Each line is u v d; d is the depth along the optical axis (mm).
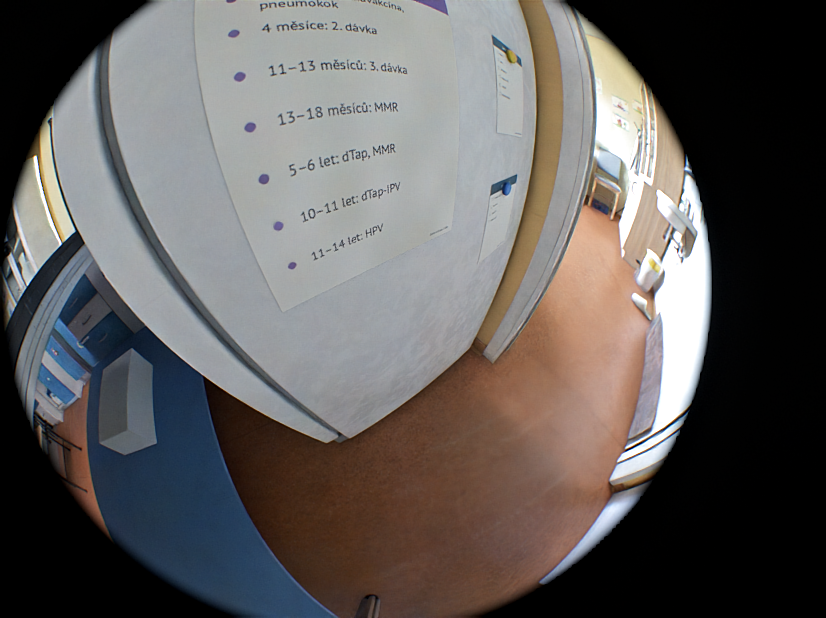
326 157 126
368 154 140
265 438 627
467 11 68
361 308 235
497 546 202
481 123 175
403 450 563
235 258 131
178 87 52
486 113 169
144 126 53
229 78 66
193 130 74
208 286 129
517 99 176
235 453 575
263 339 183
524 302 502
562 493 245
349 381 323
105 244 70
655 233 473
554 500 242
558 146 245
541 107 222
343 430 487
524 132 227
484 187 241
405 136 145
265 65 70
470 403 634
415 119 139
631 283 740
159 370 598
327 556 289
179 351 139
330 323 221
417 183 179
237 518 260
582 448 333
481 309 535
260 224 129
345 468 540
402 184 171
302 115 102
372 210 171
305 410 333
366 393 397
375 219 177
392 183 165
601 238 1168
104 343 698
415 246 226
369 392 403
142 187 72
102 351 697
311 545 322
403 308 284
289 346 206
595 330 656
